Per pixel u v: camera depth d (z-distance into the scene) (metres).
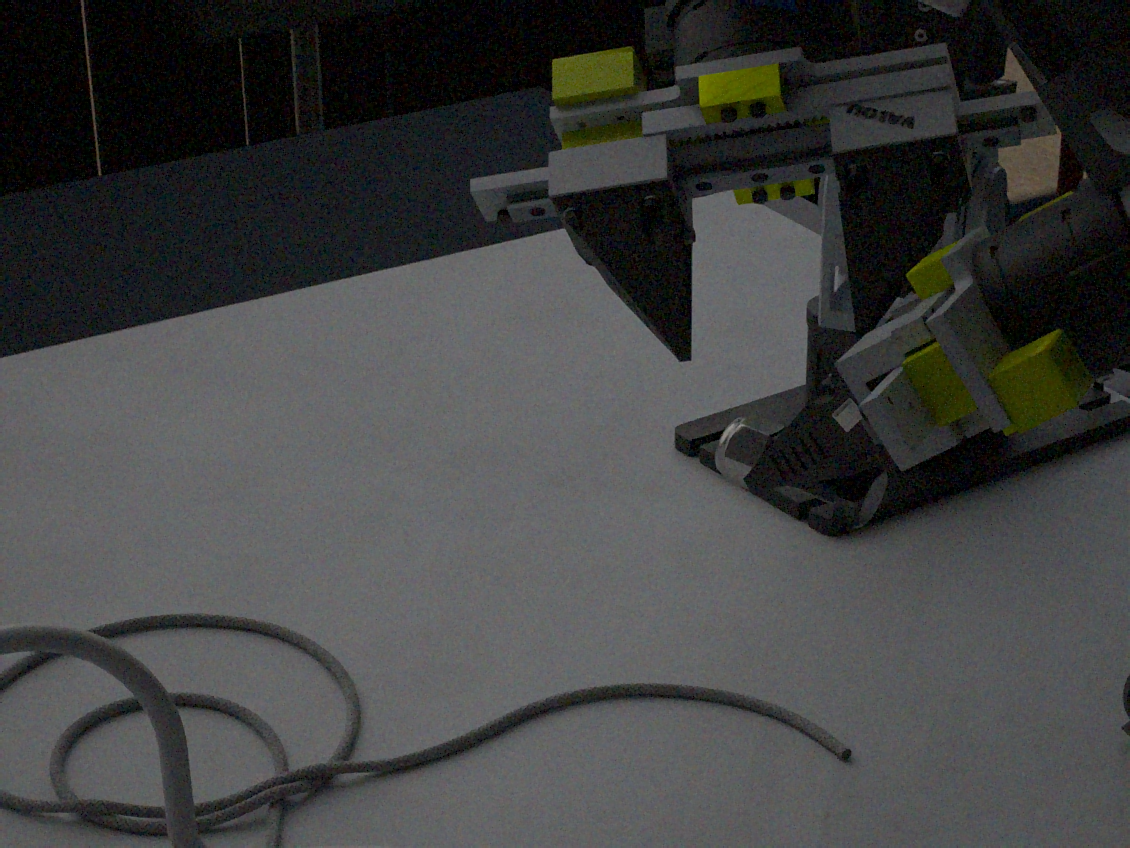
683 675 1.200
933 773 1.129
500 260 1.627
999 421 0.799
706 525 1.325
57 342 1.527
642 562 1.293
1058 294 0.825
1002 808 1.106
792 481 0.866
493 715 1.172
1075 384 0.798
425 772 1.133
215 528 1.327
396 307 1.566
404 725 1.166
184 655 1.220
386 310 1.562
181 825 0.638
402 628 1.239
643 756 1.143
